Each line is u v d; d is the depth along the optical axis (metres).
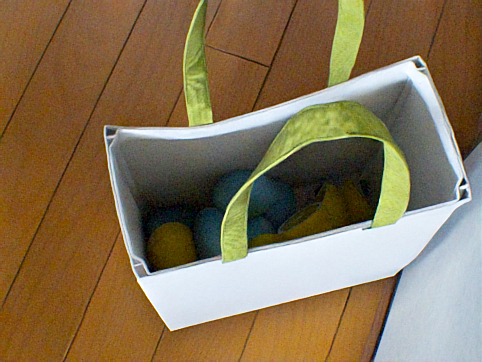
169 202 0.960
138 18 1.120
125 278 1.002
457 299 0.638
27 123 1.065
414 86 0.755
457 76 1.105
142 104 1.078
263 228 0.896
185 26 1.117
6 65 1.091
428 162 0.776
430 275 0.794
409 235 0.772
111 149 0.685
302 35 1.118
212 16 1.123
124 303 0.992
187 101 0.646
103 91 1.083
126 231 0.660
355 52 0.648
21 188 1.036
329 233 0.661
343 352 0.981
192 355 0.975
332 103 0.438
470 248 0.659
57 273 1.002
